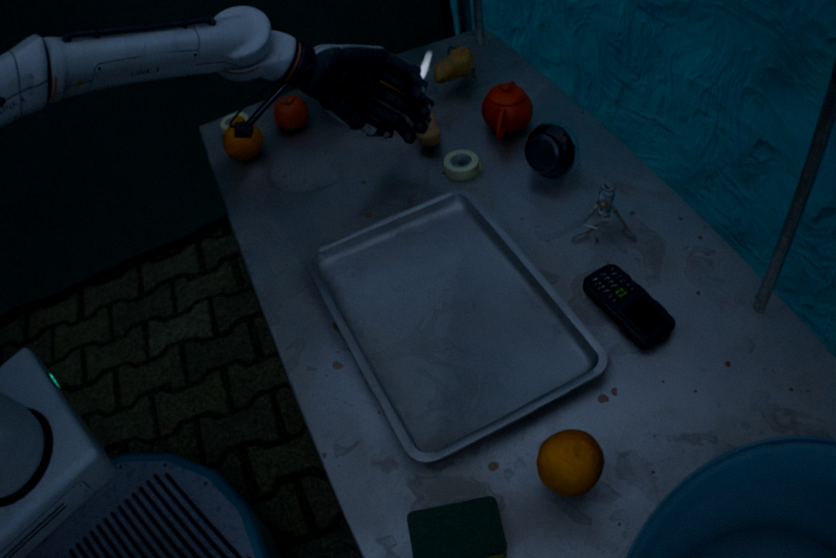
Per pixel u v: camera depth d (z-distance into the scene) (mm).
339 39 1961
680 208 950
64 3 1500
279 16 1812
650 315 809
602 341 818
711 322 813
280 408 1761
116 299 2105
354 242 964
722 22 1086
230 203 1079
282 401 1774
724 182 1286
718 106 1213
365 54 911
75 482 848
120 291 2124
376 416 791
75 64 651
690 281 860
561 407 767
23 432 814
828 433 685
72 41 652
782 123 1051
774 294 826
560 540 663
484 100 1090
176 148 1982
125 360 1929
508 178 1034
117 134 1834
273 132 1196
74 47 650
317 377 837
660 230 926
